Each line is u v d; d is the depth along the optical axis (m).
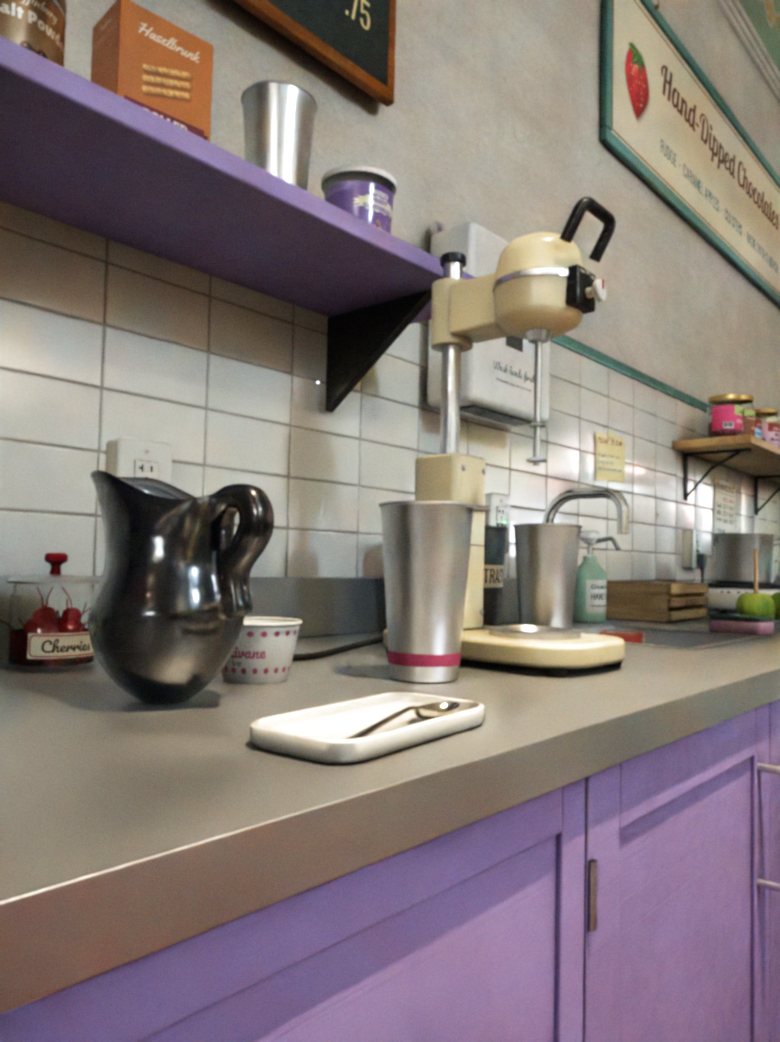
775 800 0.943
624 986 0.634
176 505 0.582
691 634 1.441
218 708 0.590
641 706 0.641
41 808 0.346
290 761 0.438
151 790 0.377
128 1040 0.297
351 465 1.290
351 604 1.237
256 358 1.142
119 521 0.589
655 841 0.684
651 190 2.264
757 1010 0.879
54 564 0.787
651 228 2.260
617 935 0.614
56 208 0.868
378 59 1.303
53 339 0.914
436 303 0.986
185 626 0.566
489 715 0.587
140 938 0.288
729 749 0.820
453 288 0.964
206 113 0.874
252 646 0.702
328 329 1.227
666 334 2.334
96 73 0.843
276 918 0.353
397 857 0.416
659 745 0.651
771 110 3.207
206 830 0.323
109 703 0.600
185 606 0.567
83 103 0.669
